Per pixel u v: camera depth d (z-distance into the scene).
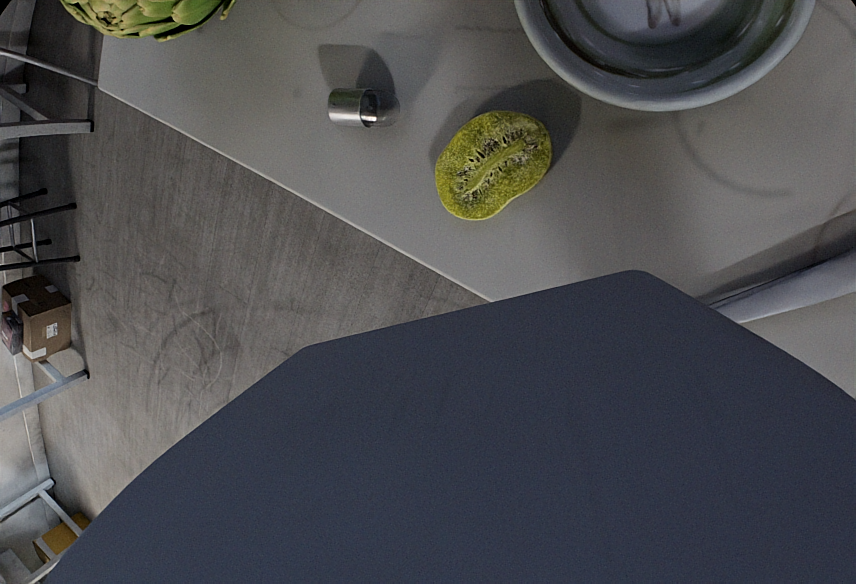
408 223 0.205
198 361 1.610
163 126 1.315
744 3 0.124
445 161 0.184
